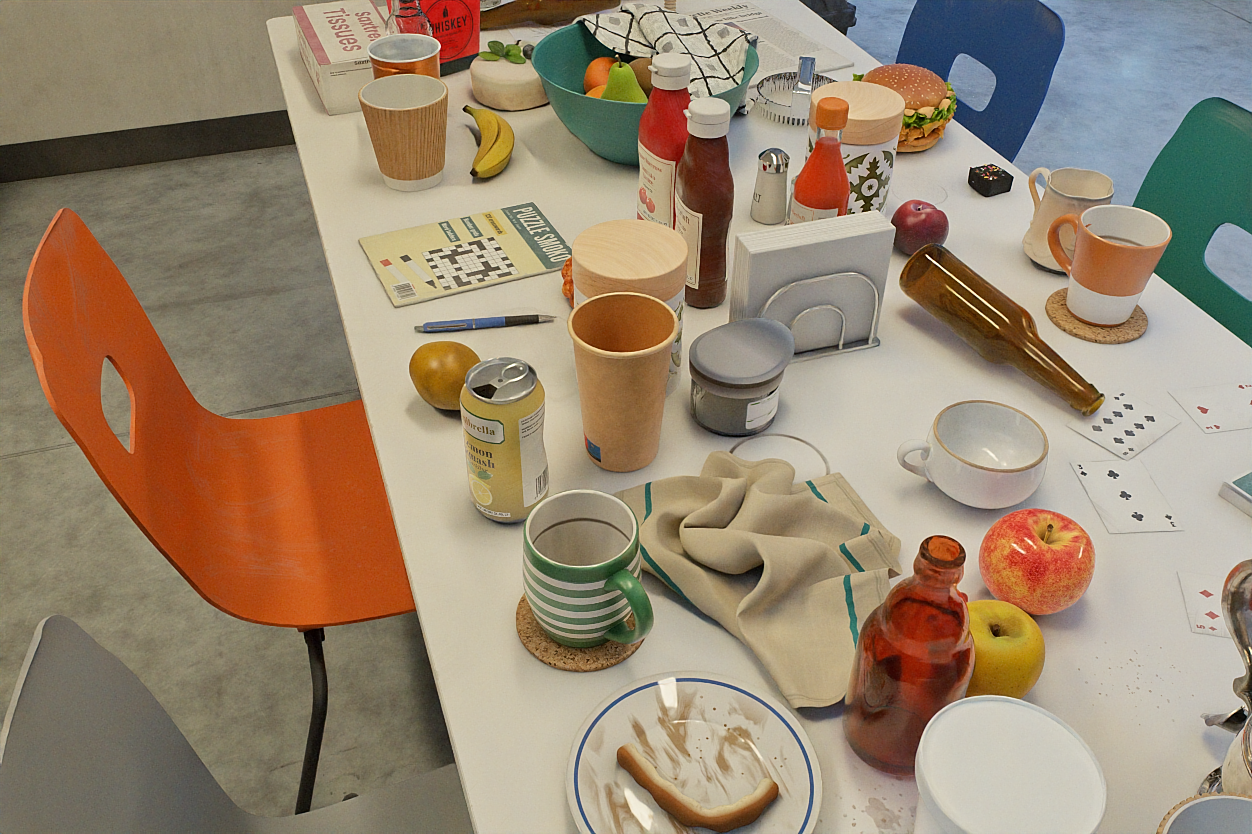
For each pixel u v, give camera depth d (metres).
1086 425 1.027
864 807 0.727
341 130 1.485
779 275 1.035
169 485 1.245
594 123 1.332
